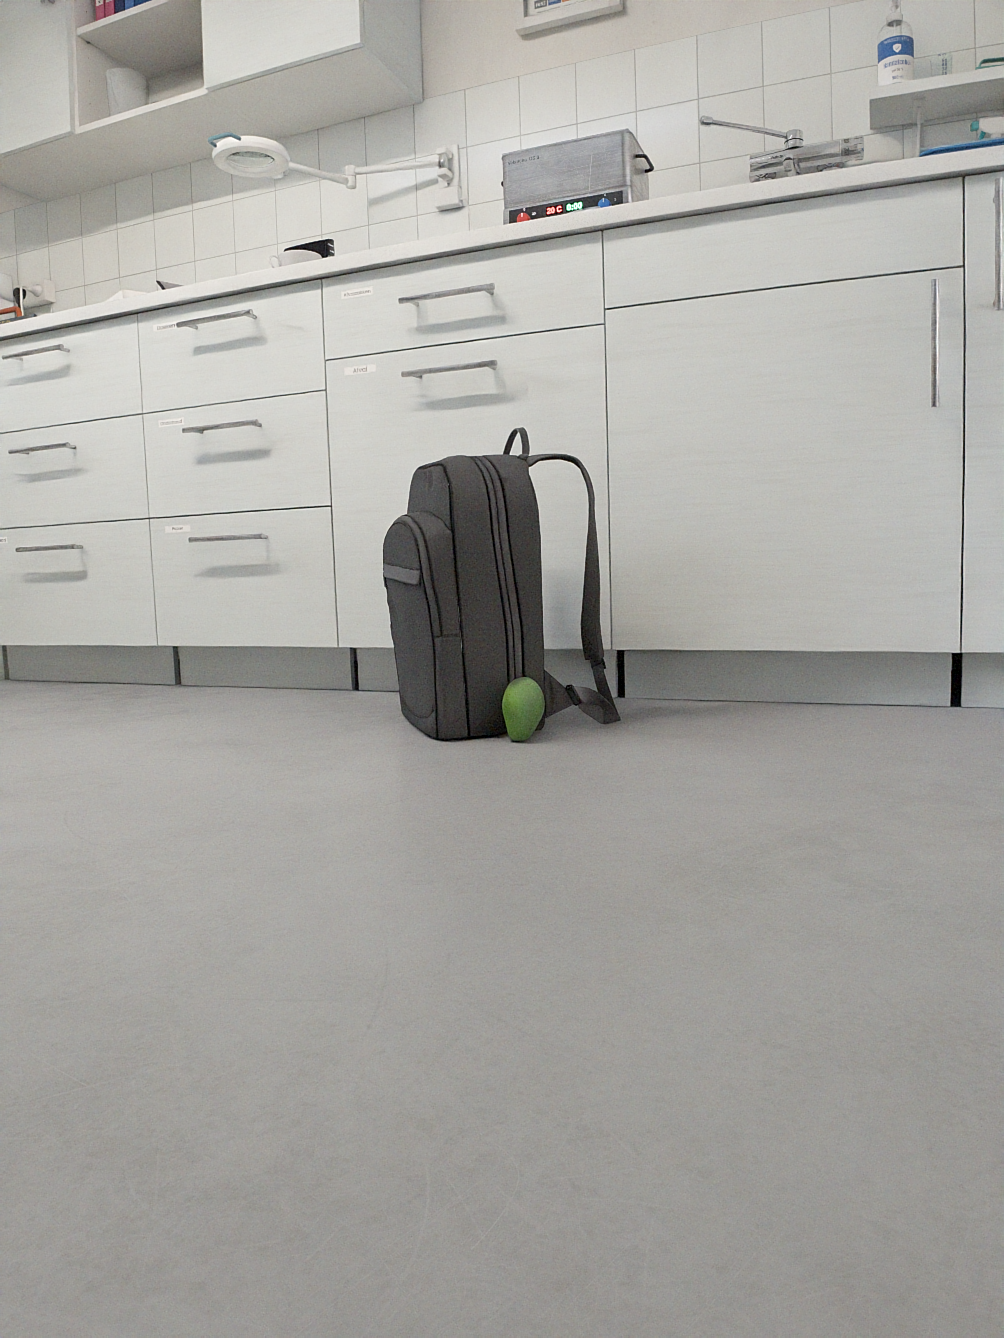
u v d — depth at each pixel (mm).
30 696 2076
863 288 1480
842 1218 364
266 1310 326
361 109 2372
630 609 1694
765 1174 394
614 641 1713
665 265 1596
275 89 2247
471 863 830
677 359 1608
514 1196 386
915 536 1496
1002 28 1841
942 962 593
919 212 1434
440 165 2300
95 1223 373
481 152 2306
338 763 1270
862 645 1547
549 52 2217
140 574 2128
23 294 2884
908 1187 380
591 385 1672
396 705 1779
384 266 1805
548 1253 352
